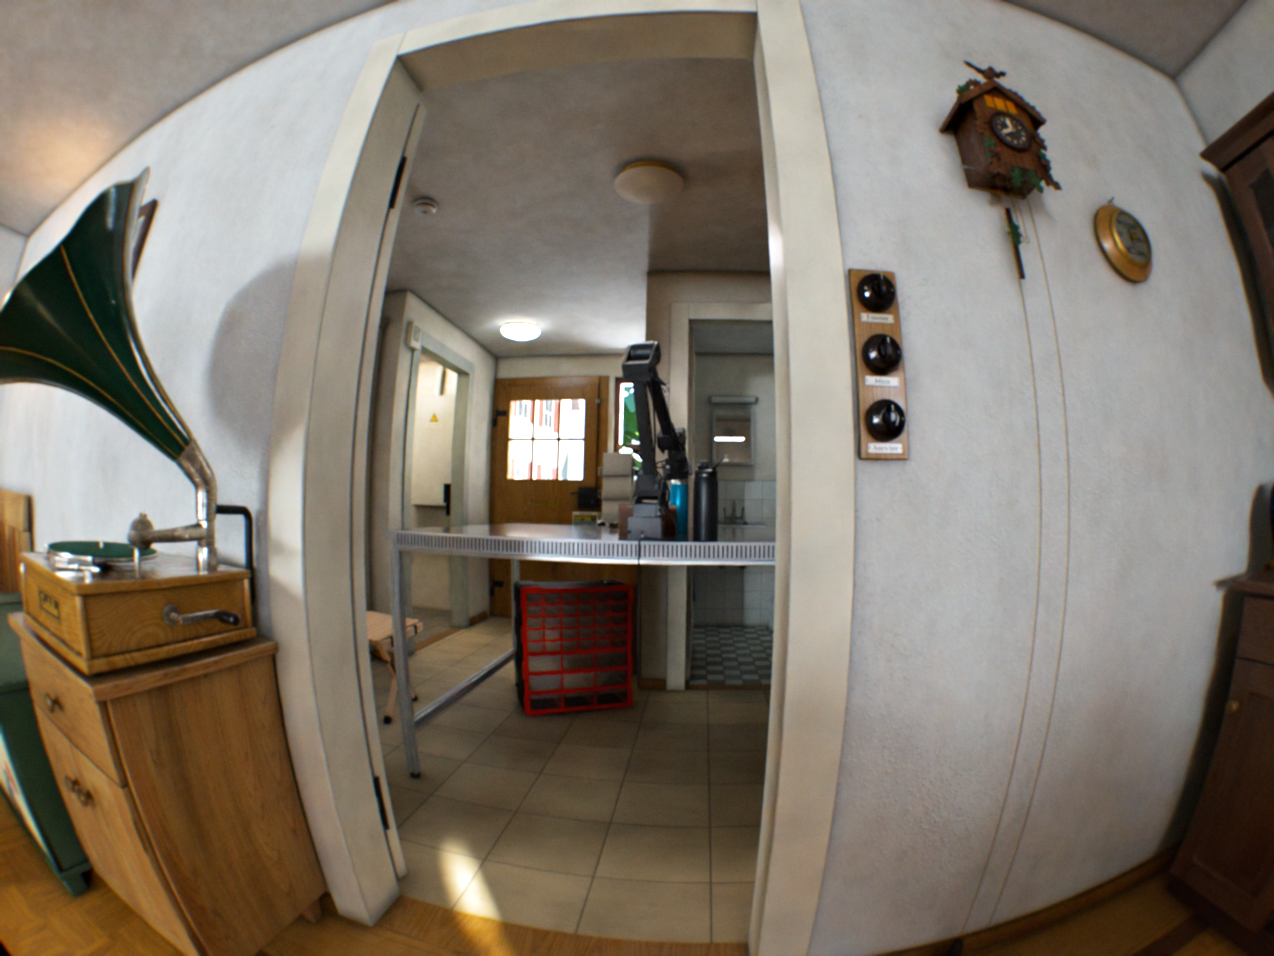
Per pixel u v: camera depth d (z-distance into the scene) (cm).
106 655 40.9
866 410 79.2
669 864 120.9
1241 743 51.2
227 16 73.7
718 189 213.0
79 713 36.7
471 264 281.7
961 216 82.1
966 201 82.3
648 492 162.3
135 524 53.7
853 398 80.5
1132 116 82.4
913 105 84.5
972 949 67.8
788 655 76.7
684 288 299.7
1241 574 72.1
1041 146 71.2
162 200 95.4
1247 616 59.4
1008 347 79.8
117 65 62.7
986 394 79.4
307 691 79.8
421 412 457.3
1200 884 43.3
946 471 78.8
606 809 151.7
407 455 319.8
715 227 247.6
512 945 80.8
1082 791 71.5
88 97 65.2
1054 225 81.1
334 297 89.7
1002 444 78.6
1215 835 47.0
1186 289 78.4
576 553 154.5
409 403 320.8
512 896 100.2
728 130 171.3
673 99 154.5
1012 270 80.8
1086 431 77.8
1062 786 72.1
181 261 91.8
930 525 78.3
